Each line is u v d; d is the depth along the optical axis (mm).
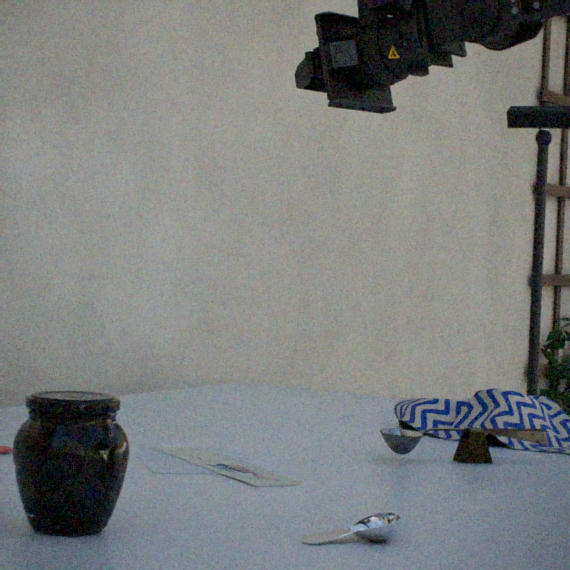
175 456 1841
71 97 2533
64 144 2522
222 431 2110
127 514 1454
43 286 2493
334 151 3312
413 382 3704
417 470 1835
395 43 1545
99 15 2587
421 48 1531
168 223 2788
